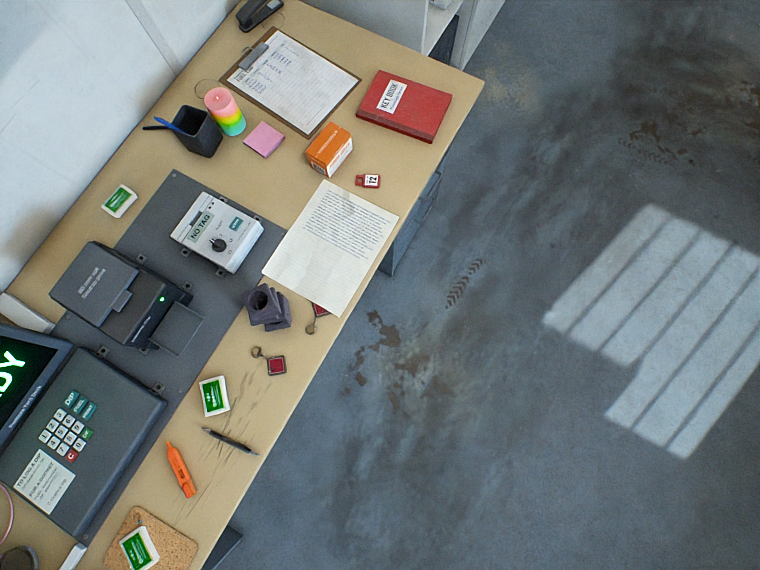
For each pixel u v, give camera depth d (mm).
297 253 930
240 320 892
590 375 1556
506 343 1594
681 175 1772
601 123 1847
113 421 805
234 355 872
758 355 1562
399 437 1510
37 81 775
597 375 1555
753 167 1777
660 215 1724
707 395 1527
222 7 1094
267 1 1085
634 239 1697
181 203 966
